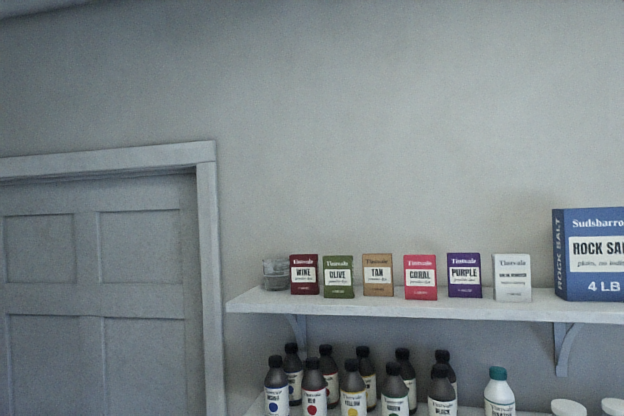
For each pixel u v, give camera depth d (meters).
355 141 1.042
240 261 1.129
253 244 1.118
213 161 1.134
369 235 1.038
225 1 1.124
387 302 0.856
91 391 1.358
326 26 1.055
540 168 0.937
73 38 1.251
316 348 1.080
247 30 1.109
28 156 1.282
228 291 1.140
